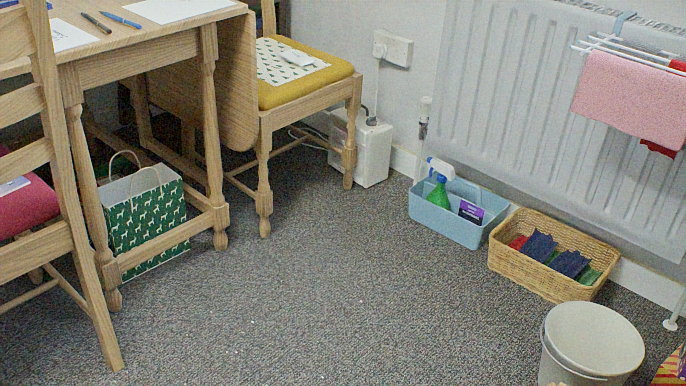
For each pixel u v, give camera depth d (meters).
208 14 1.374
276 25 2.238
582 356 1.549
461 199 1.923
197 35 1.456
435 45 1.953
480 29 1.696
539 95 1.654
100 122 2.334
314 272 1.802
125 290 1.701
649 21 1.442
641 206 1.584
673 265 1.707
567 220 1.880
